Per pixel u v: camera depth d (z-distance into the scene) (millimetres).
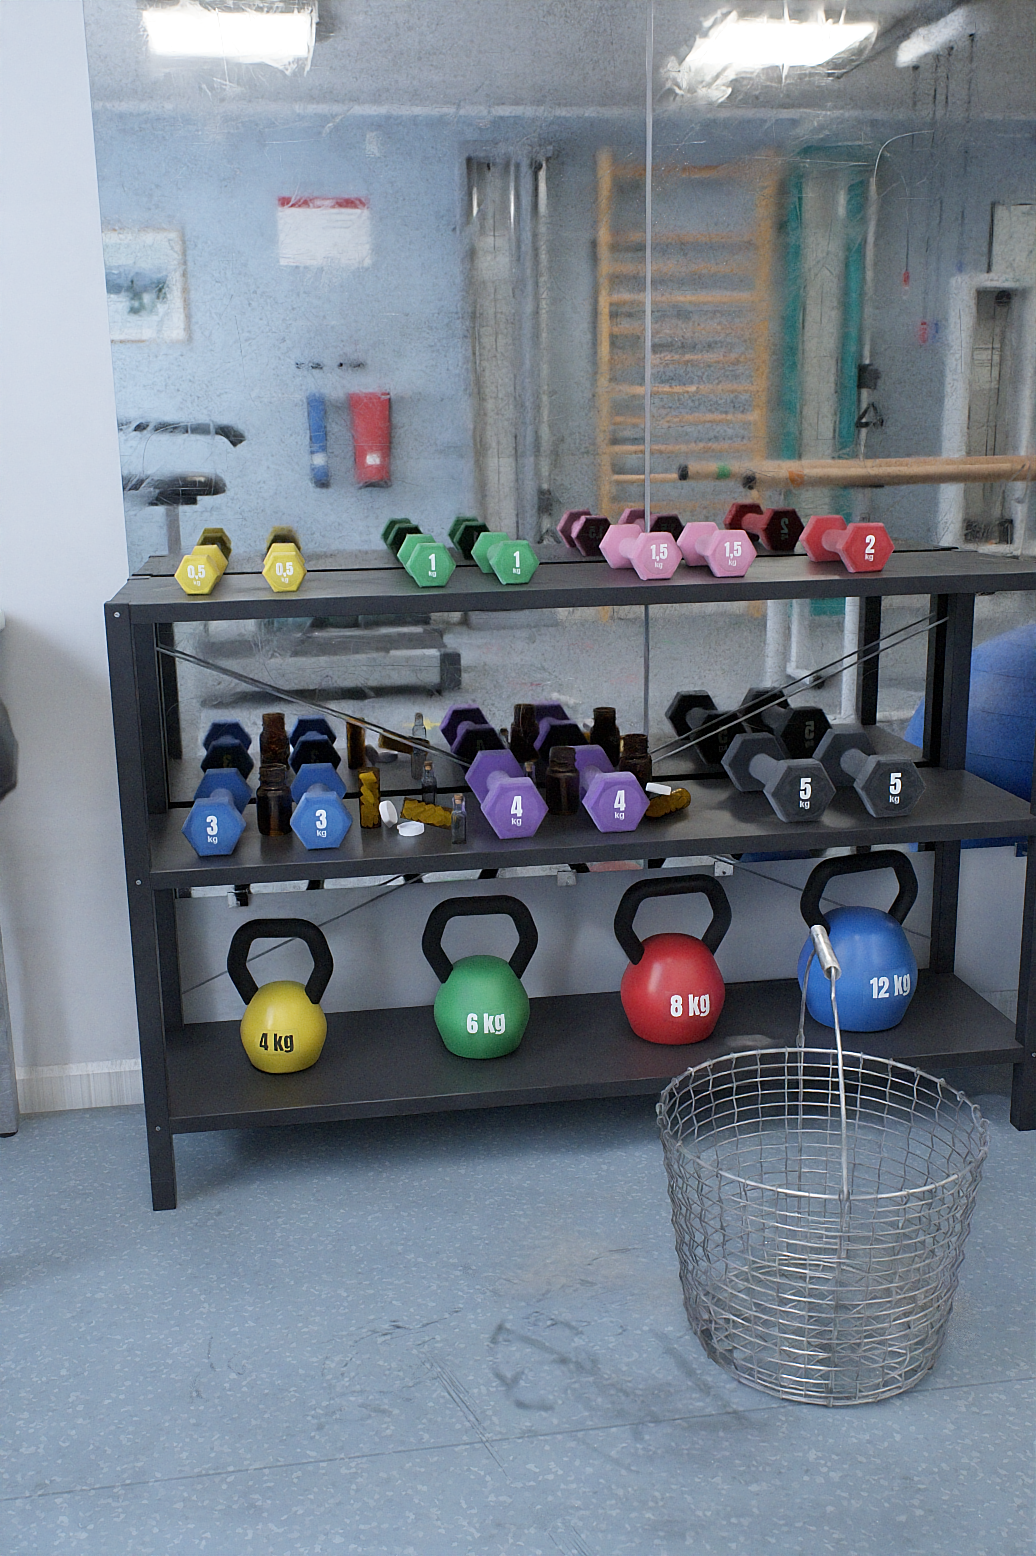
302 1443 1501
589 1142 2108
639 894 2087
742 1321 1536
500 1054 2075
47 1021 2216
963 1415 1525
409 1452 1485
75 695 2112
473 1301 1735
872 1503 1405
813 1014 2180
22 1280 1796
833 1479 1437
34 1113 2226
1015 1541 1356
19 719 2108
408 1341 1662
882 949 2111
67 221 1969
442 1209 1937
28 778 2129
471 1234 1877
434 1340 1663
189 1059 2097
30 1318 1720
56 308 1991
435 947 2068
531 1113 2199
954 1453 1471
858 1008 2114
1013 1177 1993
